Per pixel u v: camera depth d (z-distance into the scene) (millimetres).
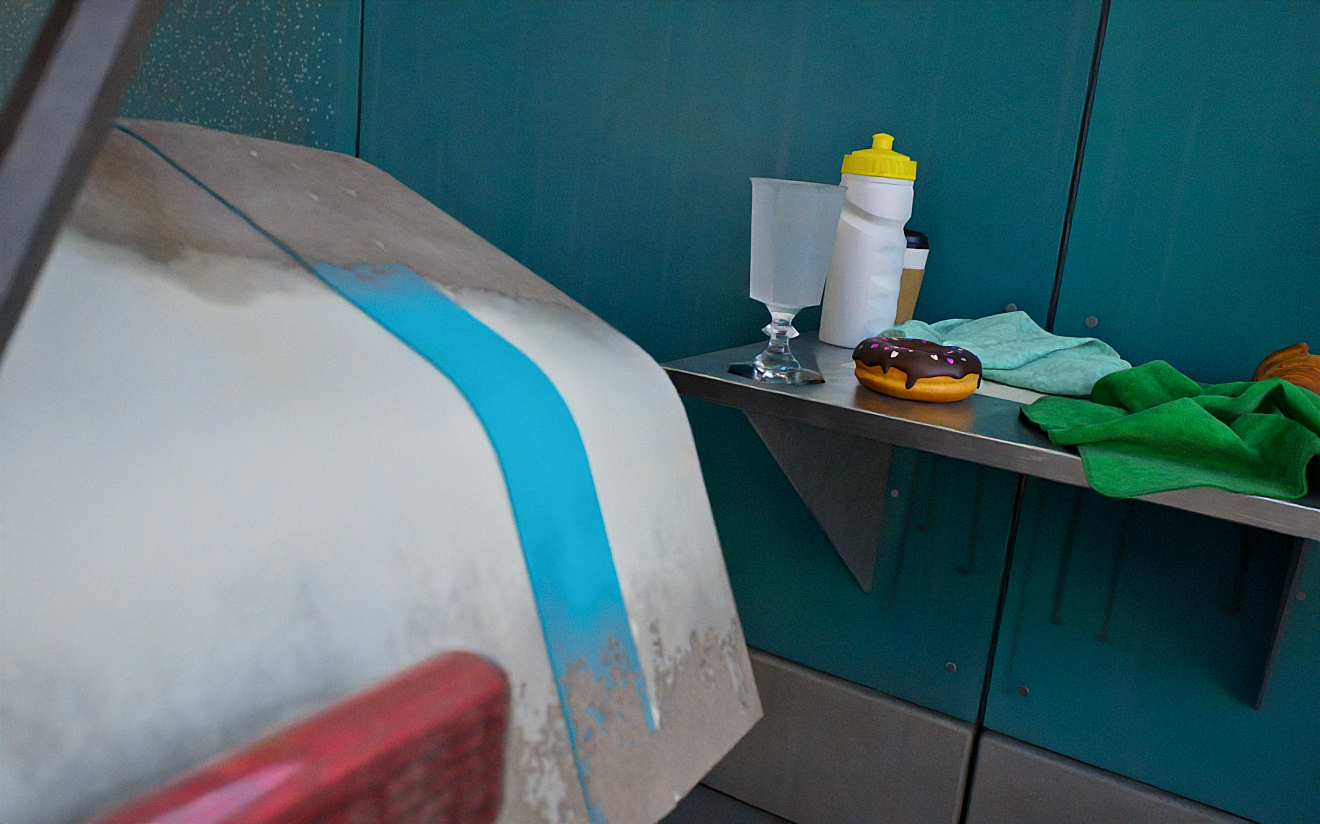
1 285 211
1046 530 1159
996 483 1180
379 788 228
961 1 1131
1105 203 1086
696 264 1335
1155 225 1065
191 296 339
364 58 1570
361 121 1590
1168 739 1124
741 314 1312
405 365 359
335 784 219
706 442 1362
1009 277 1144
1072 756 1178
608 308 1411
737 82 1274
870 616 1278
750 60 1262
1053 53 1092
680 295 1352
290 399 310
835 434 1074
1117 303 1093
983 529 1195
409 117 1541
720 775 1404
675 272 1352
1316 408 731
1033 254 1128
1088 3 1069
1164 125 1049
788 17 1231
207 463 270
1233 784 1097
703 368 880
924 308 1195
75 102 217
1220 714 1095
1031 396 901
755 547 1346
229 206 409
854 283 1035
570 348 434
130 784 227
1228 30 1011
